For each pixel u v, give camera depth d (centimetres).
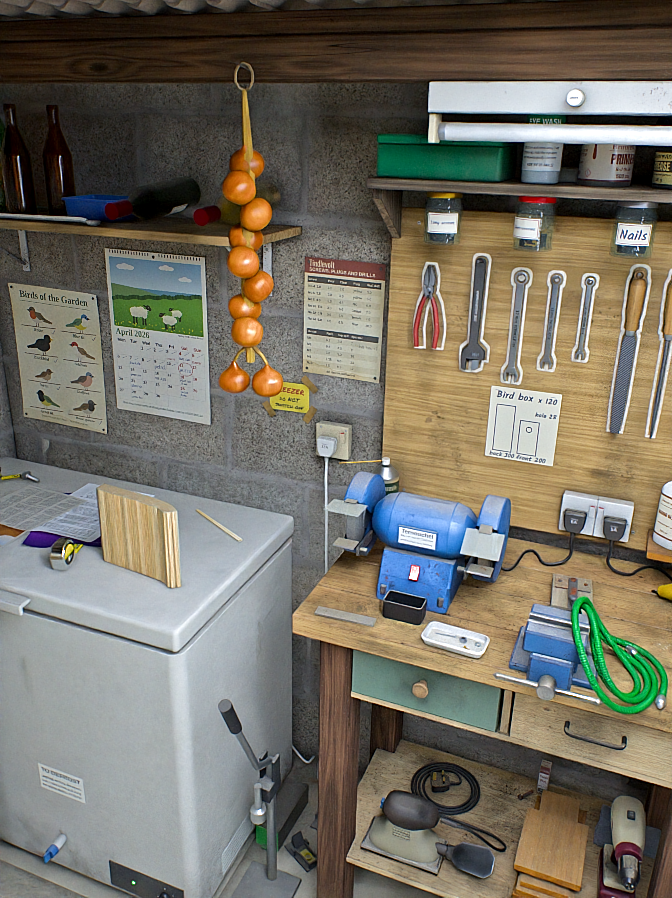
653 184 136.3
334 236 180.3
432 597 157.3
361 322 184.6
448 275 167.4
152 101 186.0
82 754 180.0
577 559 177.7
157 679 161.8
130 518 169.8
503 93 112.9
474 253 163.8
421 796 197.5
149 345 209.9
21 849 207.0
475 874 174.3
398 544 158.6
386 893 197.0
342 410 194.7
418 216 165.6
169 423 216.7
